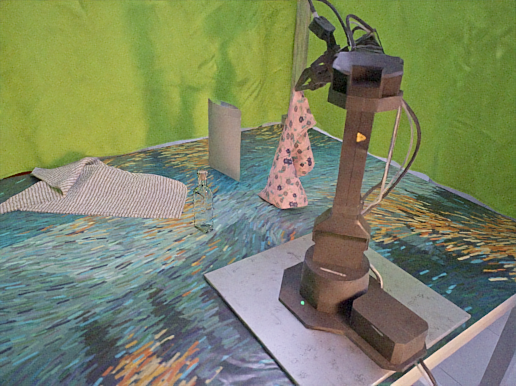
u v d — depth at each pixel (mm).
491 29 1078
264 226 1056
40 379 651
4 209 1068
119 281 855
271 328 748
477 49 1113
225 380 662
